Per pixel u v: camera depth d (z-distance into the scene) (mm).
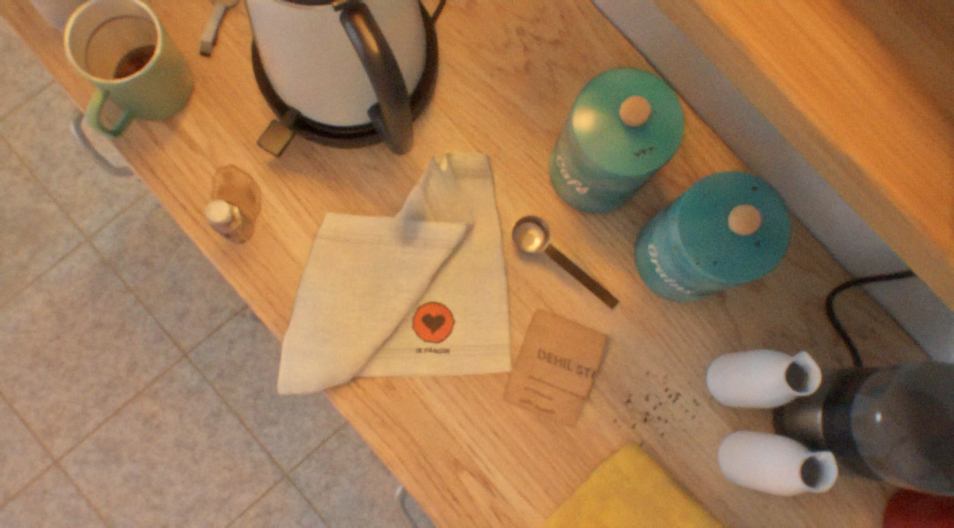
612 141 596
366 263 697
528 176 727
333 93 633
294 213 713
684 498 668
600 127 598
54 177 1622
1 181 1617
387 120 569
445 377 696
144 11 648
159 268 1602
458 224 697
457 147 729
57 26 718
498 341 700
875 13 295
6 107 1641
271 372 1579
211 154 719
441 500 680
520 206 722
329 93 634
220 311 1594
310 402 1573
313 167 721
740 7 294
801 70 291
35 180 1620
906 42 294
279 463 1553
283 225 711
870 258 685
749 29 293
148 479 1539
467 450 687
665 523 664
